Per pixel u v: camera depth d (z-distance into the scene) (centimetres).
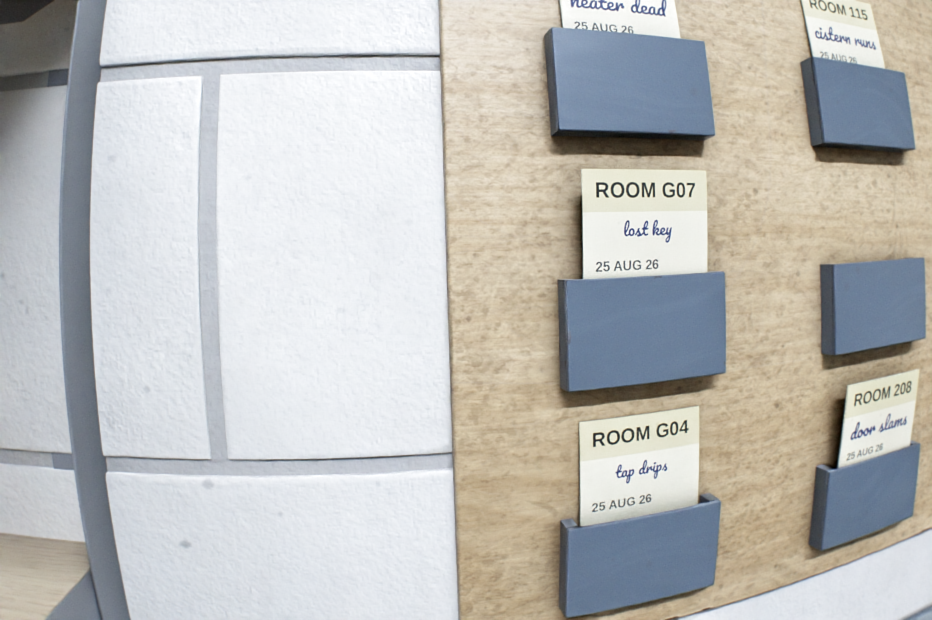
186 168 29.0
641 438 30.7
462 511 29.2
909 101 35.8
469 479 29.4
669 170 30.4
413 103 31.0
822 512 31.5
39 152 27.7
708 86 31.4
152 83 29.0
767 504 32.0
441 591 29.5
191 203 29.0
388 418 29.8
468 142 30.5
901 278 33.0
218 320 29.1
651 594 29.1
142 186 28.6
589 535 28.7
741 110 33.2
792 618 32.8
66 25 28.3
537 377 30.3
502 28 31.2
